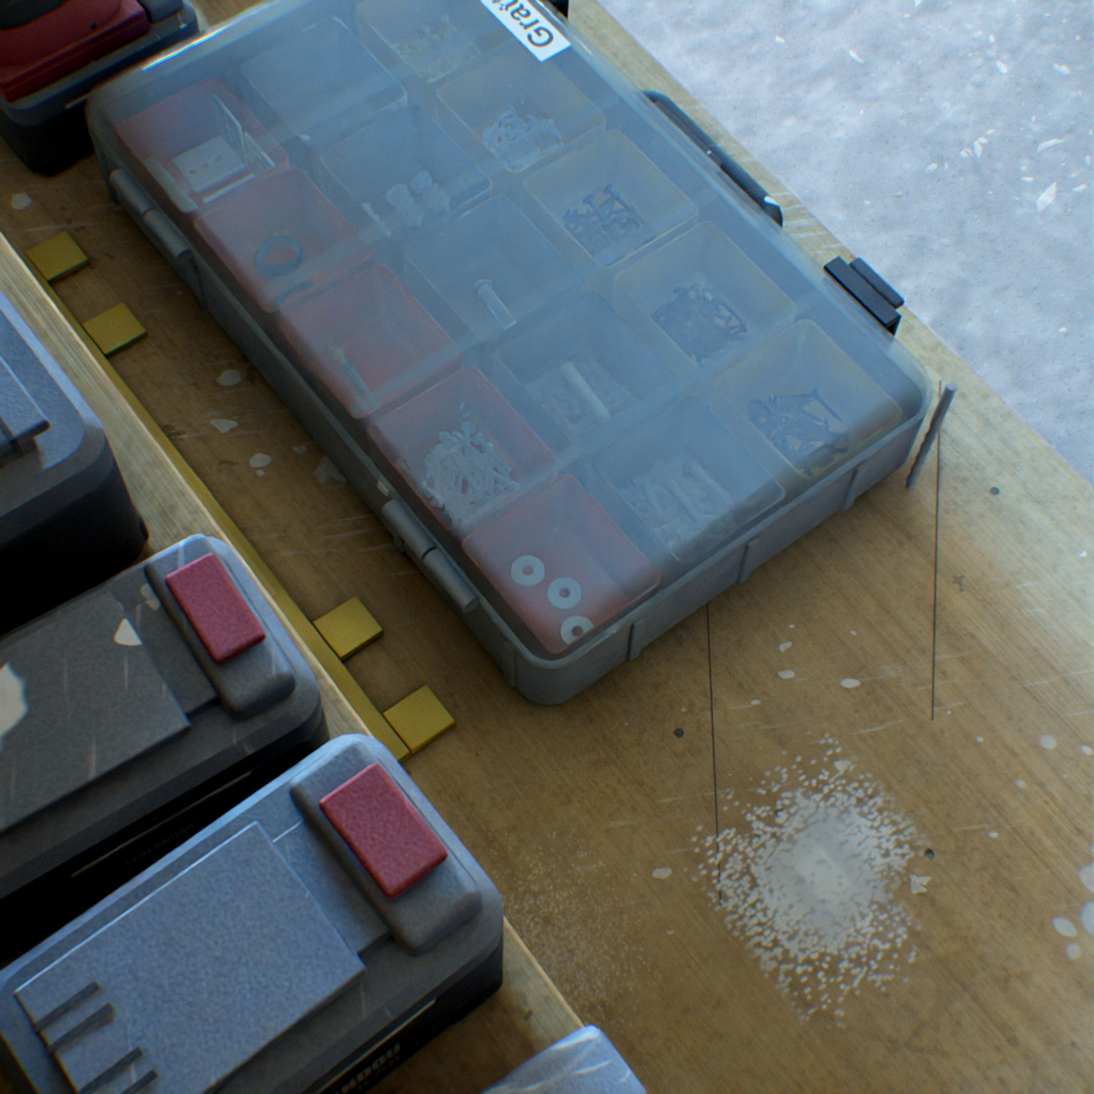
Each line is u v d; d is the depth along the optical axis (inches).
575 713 33.22
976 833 32.28
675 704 33.38
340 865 17.56
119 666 19.05
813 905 31.47
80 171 39.49
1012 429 36.80
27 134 38.05
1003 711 33.53
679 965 30.87
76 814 18.61
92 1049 16.41
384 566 34.69
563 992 30.57
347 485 35.60
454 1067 19.17
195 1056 16.40
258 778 19.86
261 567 34.32
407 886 16.97
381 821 17.23
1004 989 30.86
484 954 17.75
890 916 31.44
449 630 34.02
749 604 34.52
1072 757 33.10
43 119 37.91
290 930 17.02
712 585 33.22
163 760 18.94
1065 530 35.60
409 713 32.86
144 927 17.00
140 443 23.07
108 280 38.00
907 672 33.88
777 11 89.70
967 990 30.83
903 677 33.82
